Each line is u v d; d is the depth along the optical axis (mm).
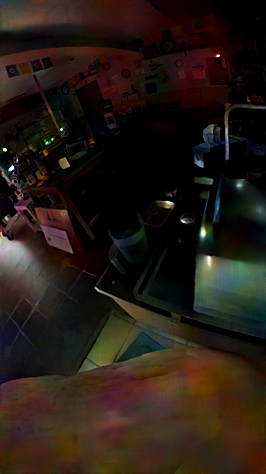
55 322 1286
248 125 1063
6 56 794
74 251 1819
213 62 2139
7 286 1765
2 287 1781
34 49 981
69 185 1429
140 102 3700
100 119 4616
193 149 699
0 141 3164
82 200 1814
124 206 2109
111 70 3123
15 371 1014
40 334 1232
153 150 2703
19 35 680
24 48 879
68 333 1192
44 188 1357
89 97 4048
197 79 2647
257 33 535
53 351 1106
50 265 1780
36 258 1946
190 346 252
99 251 1705
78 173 1483
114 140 1752
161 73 2763
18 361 1079
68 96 4178
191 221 494
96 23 1064
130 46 2218
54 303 1422
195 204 571
